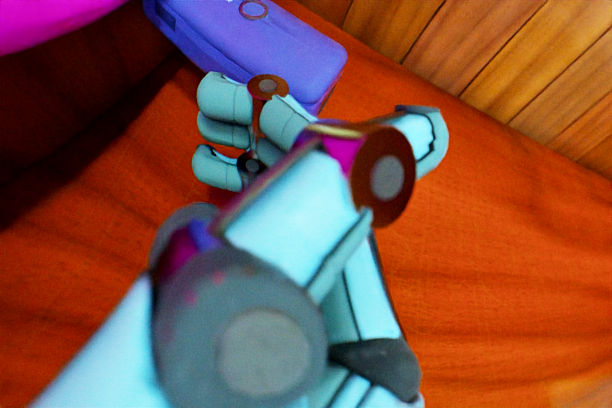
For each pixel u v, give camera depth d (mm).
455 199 219
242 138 56
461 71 315
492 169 288
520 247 231
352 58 234
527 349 148
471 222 213
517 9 276
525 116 382
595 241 331
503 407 94
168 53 54
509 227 241
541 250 247
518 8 276
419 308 127
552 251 258
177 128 56
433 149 57
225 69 65
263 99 52
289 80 84
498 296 174
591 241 324
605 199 457
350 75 219
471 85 331
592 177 485
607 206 442
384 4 244
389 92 247
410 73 295
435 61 300
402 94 260
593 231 347
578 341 181
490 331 145
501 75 329
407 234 162
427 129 56
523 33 297
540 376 131
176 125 55
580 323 201
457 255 179
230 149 92
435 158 57
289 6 197
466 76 321
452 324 132
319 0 220
